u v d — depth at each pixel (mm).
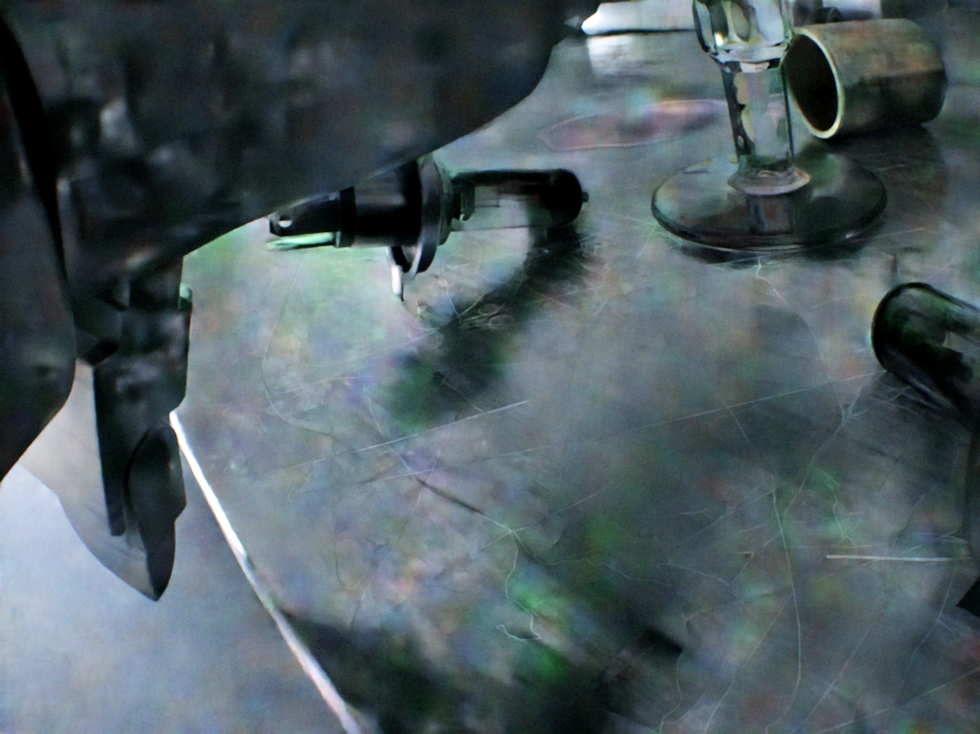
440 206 156
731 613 78
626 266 162
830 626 71
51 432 78
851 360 111
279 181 59
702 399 115
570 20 110
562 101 334
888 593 72
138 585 112
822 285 133
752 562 84
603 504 101
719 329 130
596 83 356
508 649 83
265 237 271
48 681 1113
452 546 102
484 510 107
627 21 510
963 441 87
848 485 89
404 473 120
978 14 419
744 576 82
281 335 183
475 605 91
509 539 100
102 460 77
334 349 167
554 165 243
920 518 79
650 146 236
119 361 74
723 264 151
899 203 155
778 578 80
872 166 179
